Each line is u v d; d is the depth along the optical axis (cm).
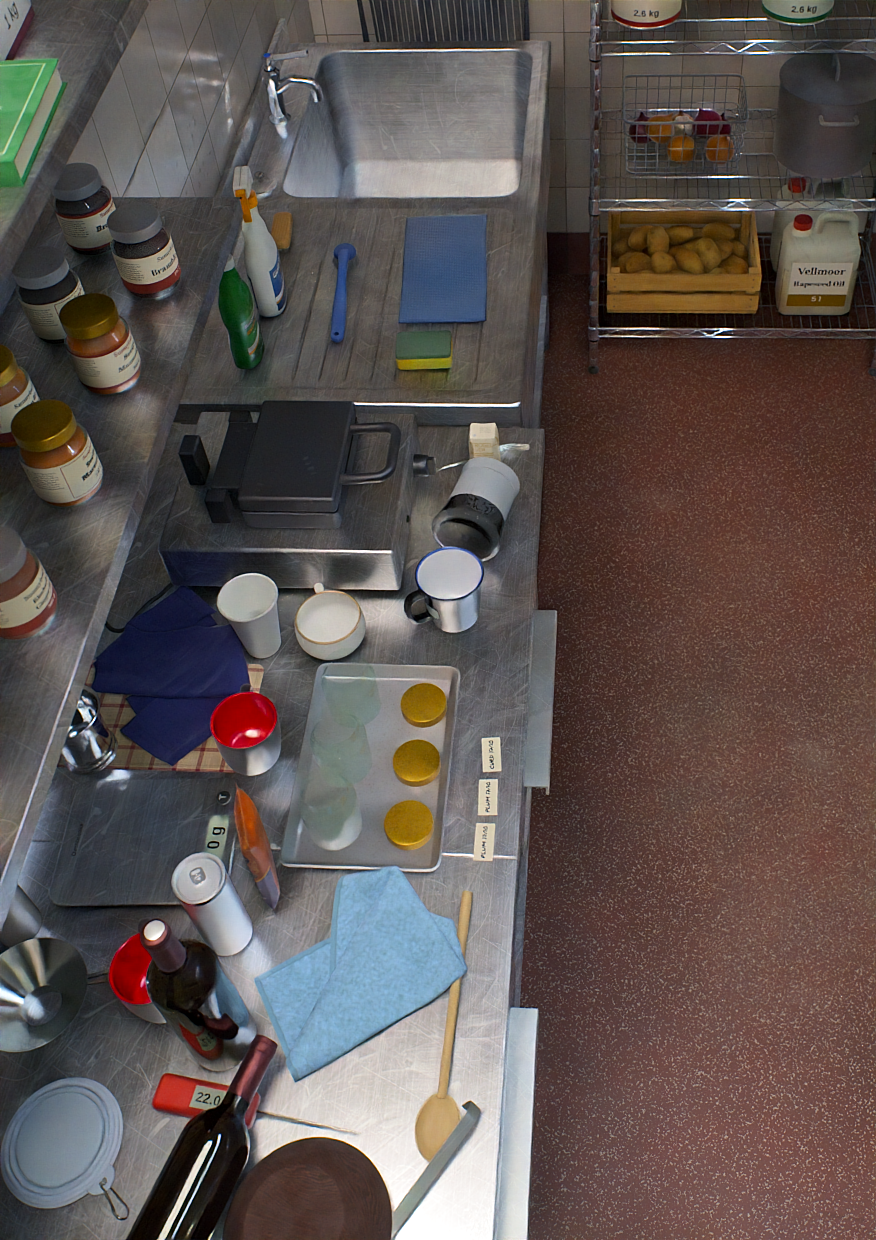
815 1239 202.9
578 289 364.1
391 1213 125.7
